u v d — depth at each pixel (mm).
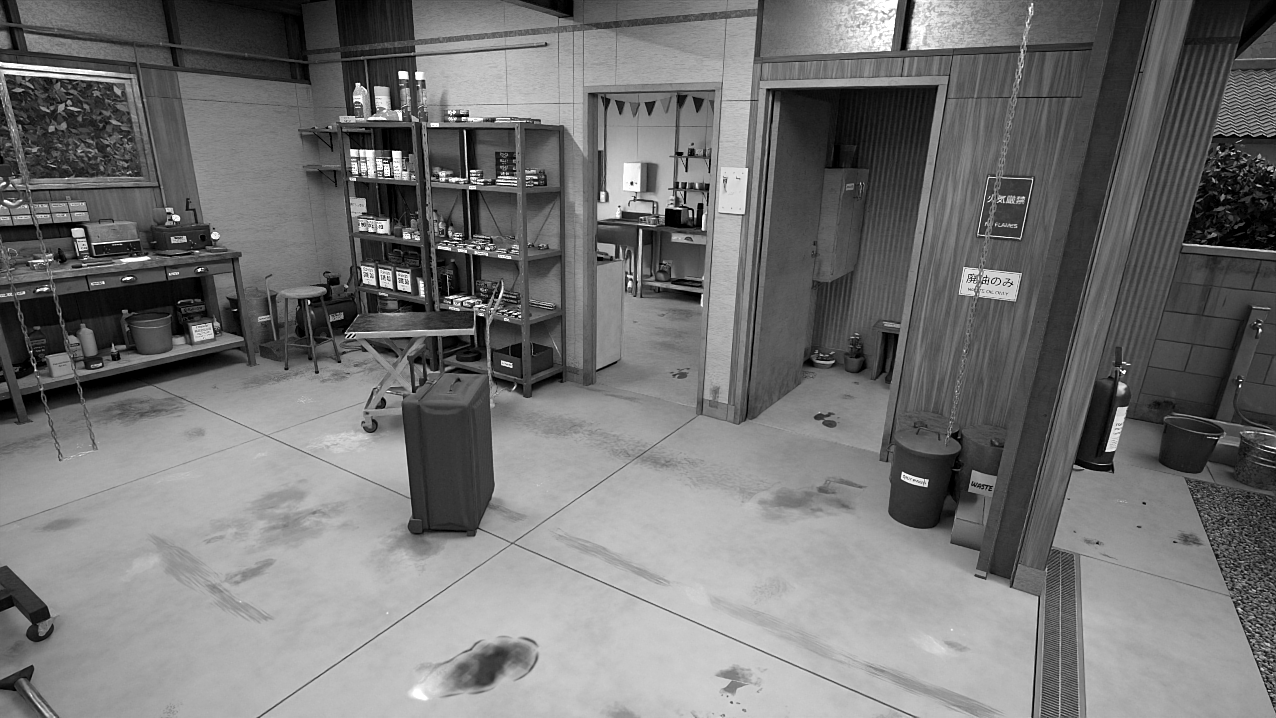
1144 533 3050
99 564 2603
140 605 2382
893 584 2635
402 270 4922
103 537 2780
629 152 7804
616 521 3028
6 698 1964
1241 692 2129
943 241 3251
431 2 4609
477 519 2860
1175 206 4032
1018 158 2993
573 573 2647
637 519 3050
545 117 4341
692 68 3714
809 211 4336
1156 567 2791
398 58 4920
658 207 7787
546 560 2725
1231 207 5737
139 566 2600
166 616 2332
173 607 2378
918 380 3491
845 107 4911
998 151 3028
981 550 2657
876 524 3066
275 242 5553
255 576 2565
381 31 4942
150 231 4736
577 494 3256
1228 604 2563
